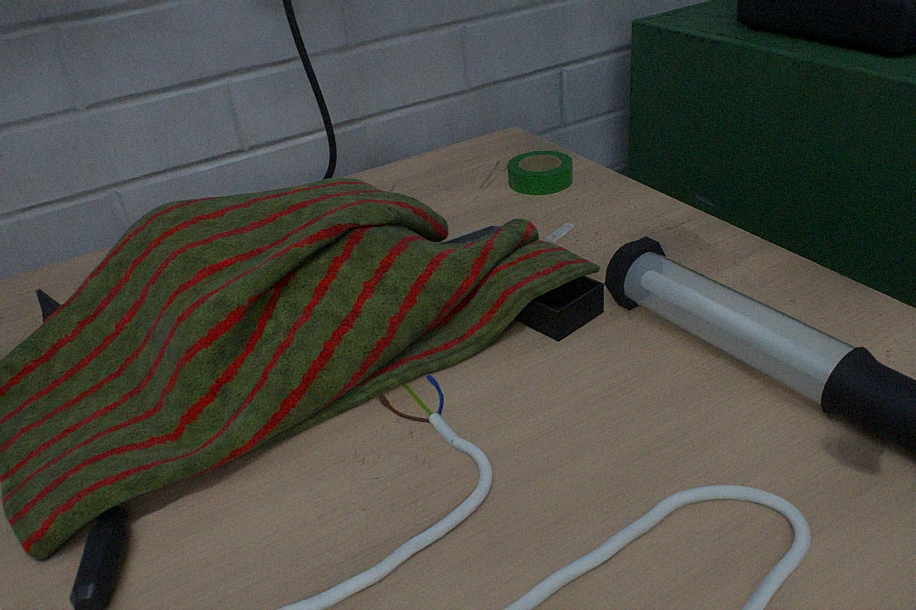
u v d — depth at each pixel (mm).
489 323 521
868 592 338
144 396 470
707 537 371
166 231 518
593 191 710
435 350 514
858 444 413
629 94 985
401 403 478
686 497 385
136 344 496
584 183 727
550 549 374
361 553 382
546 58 898
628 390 468
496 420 456
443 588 361
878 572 346
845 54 694
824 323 507
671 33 826
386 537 390
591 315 532
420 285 510
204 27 699
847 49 706
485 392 479
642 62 880
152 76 695
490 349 517
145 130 712
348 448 448
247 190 786
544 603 349
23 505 412
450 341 521
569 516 390
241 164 771
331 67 774
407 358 508
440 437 449
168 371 460
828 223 733
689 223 641
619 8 919
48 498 407
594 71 941
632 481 406
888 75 635
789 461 407
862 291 533
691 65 816
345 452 445
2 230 688
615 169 1029
